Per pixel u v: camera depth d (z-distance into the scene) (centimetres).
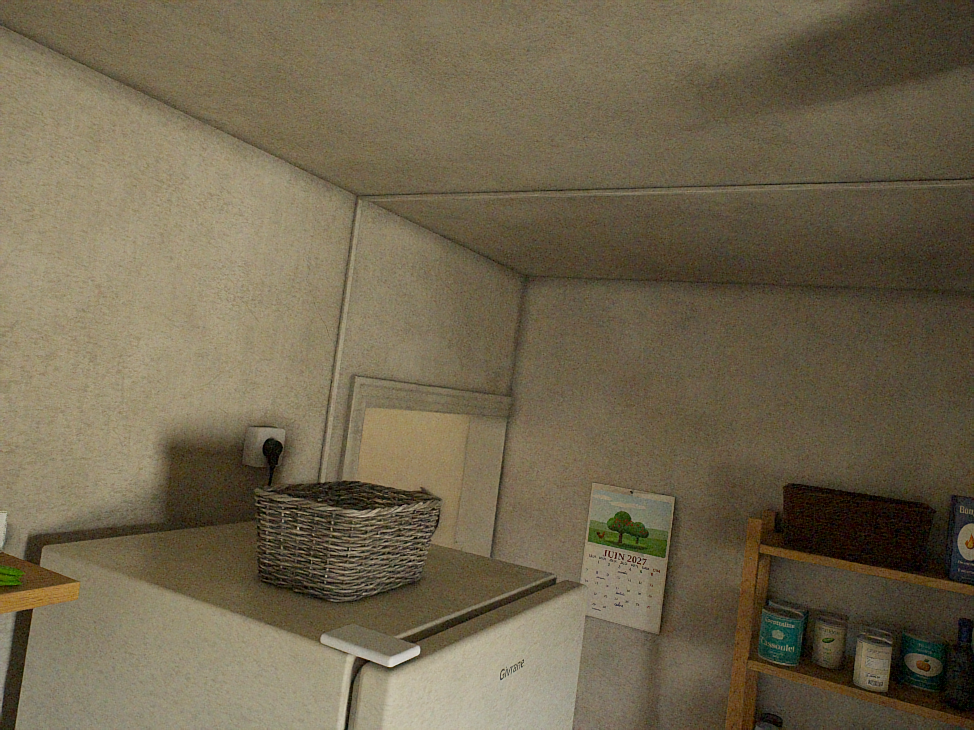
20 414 112.3
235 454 150.4
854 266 184.0
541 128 118.4
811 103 97.5
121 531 129.2
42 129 111.4
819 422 210.3
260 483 157.2
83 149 117.2
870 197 131.4
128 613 99.1
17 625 114.8
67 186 115.5
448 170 147.0
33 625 108.7
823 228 154.3
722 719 214.8
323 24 92.7
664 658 224.3
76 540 122.0
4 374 109.8
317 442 171.9
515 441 255.3
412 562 113.1
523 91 105.1
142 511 132.5
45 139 111.9
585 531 240.1
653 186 140.7
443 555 136.9
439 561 131.7
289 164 156.3
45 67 111.0
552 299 253.9
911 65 84.7
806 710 204.7
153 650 96.1
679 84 96.8
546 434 250.0
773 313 219.2
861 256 173.3
